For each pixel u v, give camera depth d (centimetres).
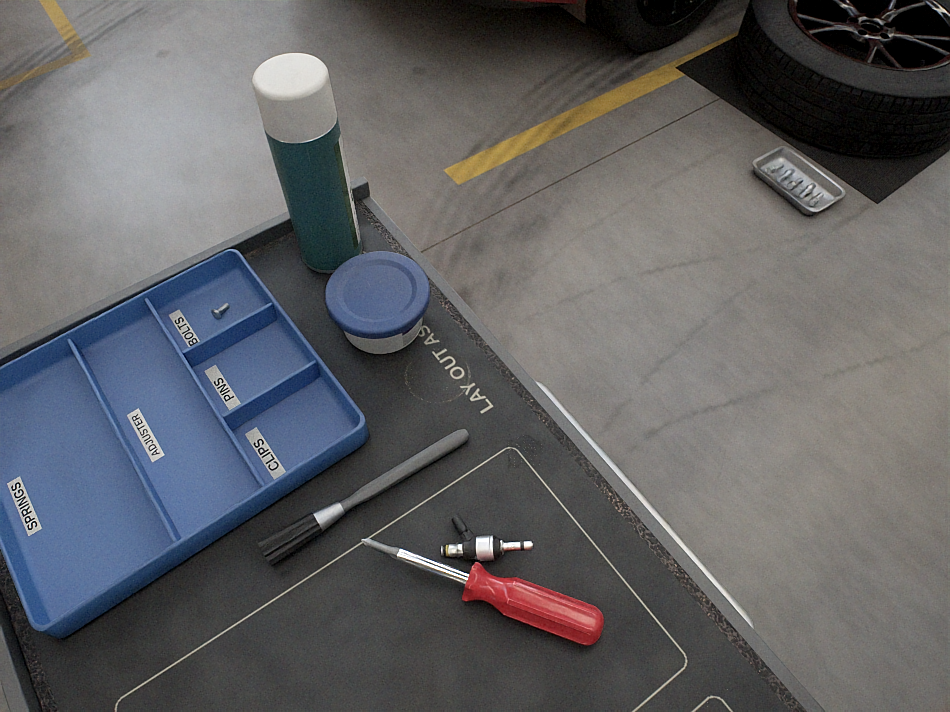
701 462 149.1
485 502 60.1
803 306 172.2
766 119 211.1
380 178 196.9
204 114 212.9
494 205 191.1
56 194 194.0
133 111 214.0
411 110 213.5
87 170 199.3
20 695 49.8
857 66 188.0
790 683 52.5
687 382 160.1
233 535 58.5
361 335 64.2
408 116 211.9
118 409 64.7
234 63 227.3
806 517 142.3
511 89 219.3
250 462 59.0
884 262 180.3
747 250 182.3
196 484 60.6
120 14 244.4
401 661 53.1
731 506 143.7
